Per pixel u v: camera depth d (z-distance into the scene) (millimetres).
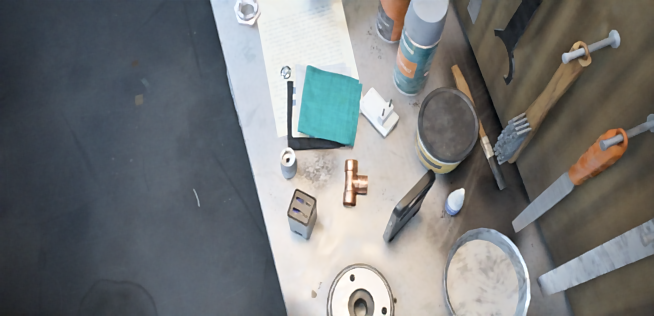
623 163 624
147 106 1863
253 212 1765
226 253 1729
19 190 1783
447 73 956
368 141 922
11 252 1728
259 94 945
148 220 1757
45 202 1772
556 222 809
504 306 847
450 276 859
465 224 885
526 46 767
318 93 926
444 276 834
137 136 1834
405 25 817
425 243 876
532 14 651
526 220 806
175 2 1971
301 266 866
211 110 1859
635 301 667
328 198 896
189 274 1711
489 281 857
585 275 684
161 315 1678
